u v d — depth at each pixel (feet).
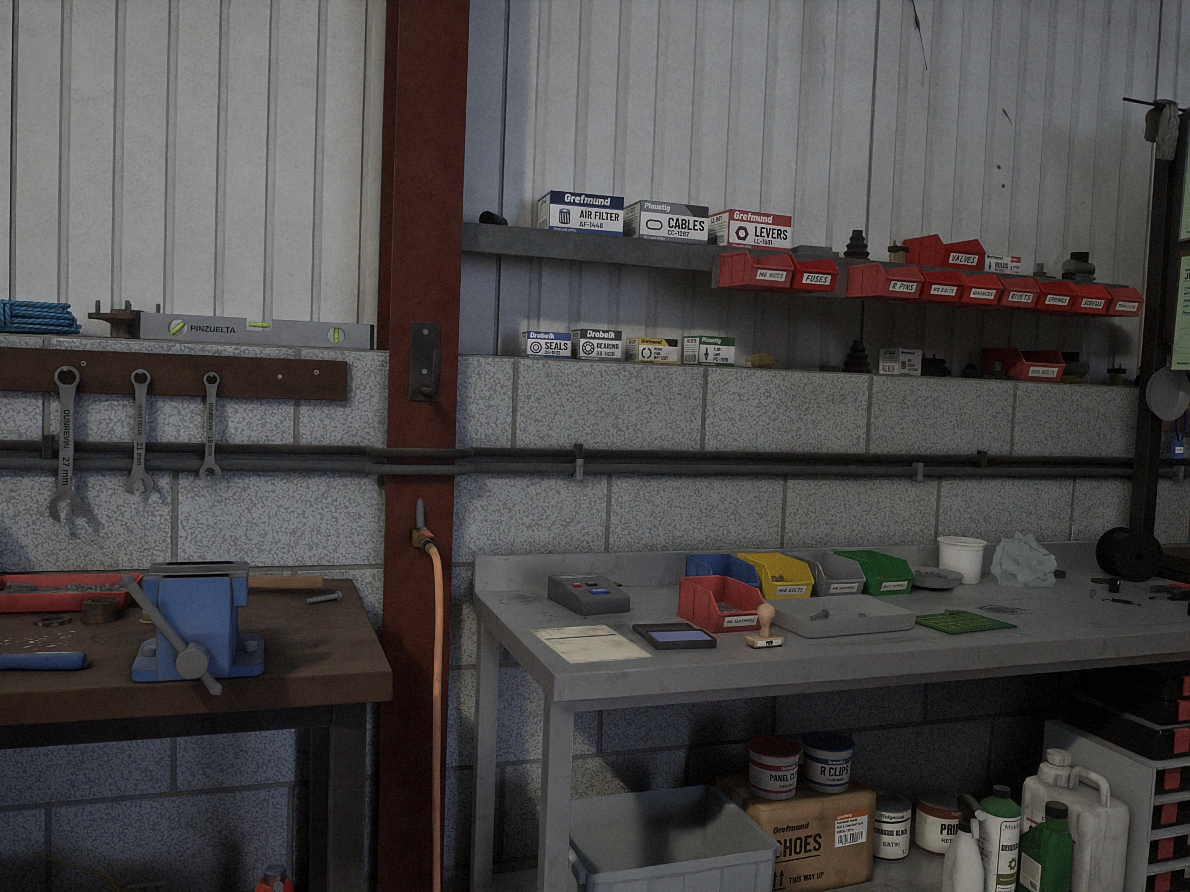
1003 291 7.591
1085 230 9.204
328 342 6.391
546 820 5.013
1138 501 8.592
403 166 6.286
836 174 8.274
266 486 6.293
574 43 7.418
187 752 6.248
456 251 6.441
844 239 8.331
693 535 7.339
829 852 6.726
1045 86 8.935
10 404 5.768
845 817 6.760
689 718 7.442
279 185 6.790
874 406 7.790
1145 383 8.543
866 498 7.830
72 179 6.358
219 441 6.177
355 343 6.449
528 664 5.323
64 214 6.372
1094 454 8.599
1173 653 6.440
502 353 7.409
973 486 8.177
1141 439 8.573
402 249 6.323
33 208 6.295
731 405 7.365
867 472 7.730
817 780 6.856
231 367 6.113
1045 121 8.975
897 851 7.178
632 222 7.322
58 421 5.862
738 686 5.215
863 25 8.242
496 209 7.312
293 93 6.775
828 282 7.056
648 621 6.027
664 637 5.483
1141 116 9.338
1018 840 6.493
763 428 7.471
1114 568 8.094
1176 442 8.763
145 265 6.543
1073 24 8.985
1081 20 9.034
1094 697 7.276
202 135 6.601
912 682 5.738
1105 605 6.999
